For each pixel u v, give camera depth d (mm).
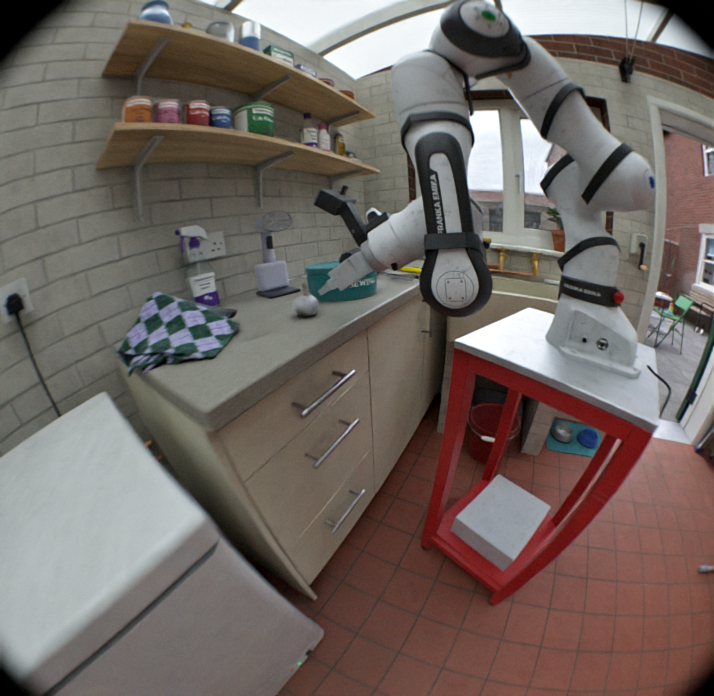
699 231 2475
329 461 633
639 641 259
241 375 354
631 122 535
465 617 607
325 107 873
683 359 1899
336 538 758
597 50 378
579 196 324
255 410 403
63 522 154
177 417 377
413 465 1294
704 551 365
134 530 176
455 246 298
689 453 867
